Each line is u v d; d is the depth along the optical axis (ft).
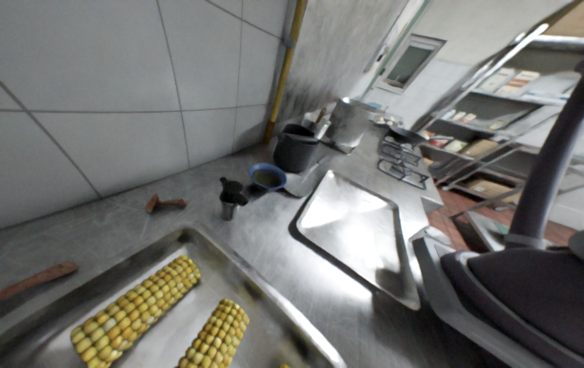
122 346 0.592
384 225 1.579
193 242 0.927
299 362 0.749
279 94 1.705
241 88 1.349
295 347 0.763
